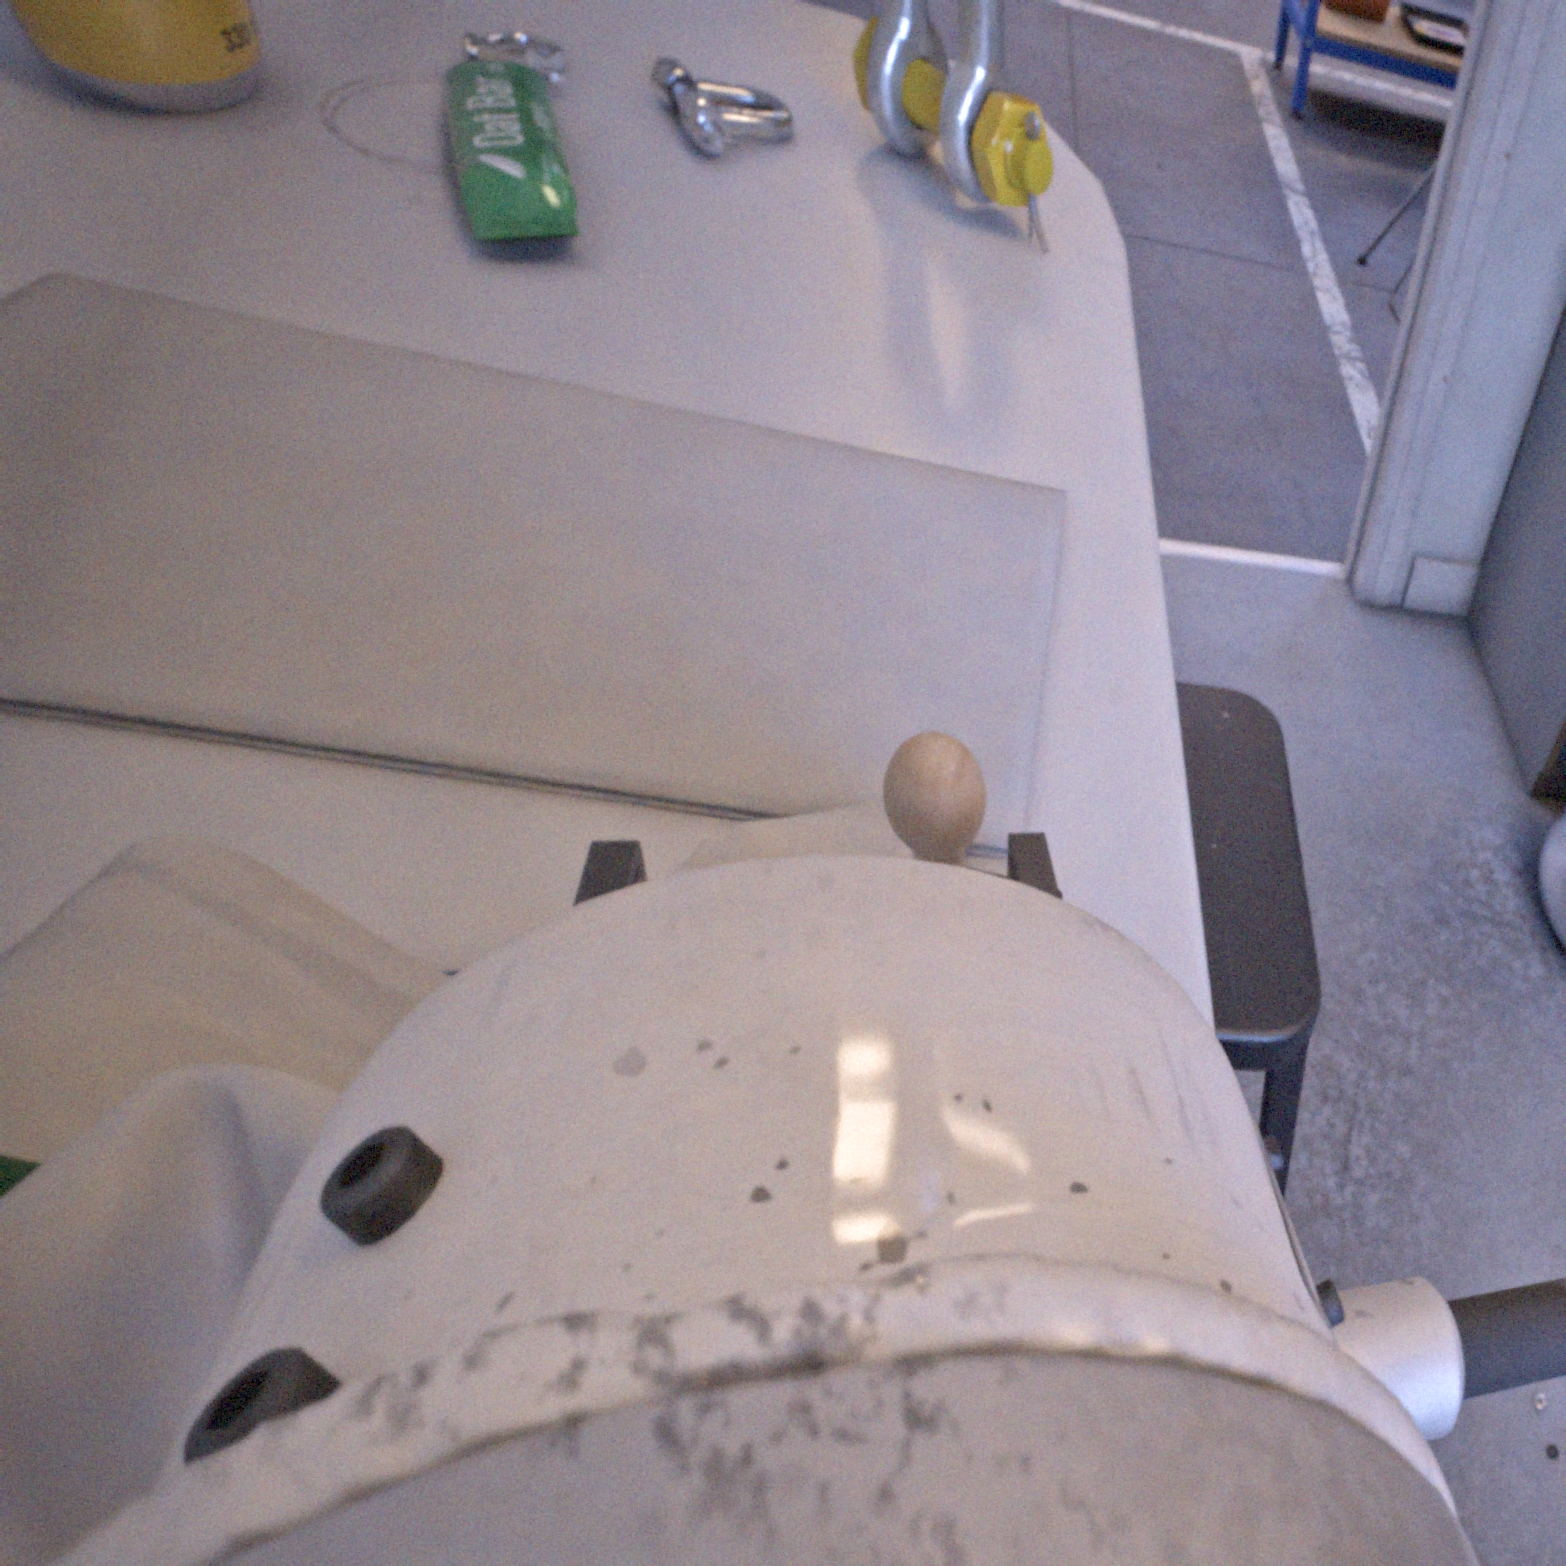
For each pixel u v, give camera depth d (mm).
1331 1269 1297
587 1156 58
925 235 454
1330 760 1825
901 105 474
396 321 338
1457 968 1623
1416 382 1841
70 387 283
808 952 72
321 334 322
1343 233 3179
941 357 402
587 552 294
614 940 72
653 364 357
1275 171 3337
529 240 382
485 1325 51
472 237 375
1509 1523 1176
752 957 70
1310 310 2823
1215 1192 73
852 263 427
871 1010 69
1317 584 2114
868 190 466
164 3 355
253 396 297
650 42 499
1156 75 3583
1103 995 81
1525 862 1795
